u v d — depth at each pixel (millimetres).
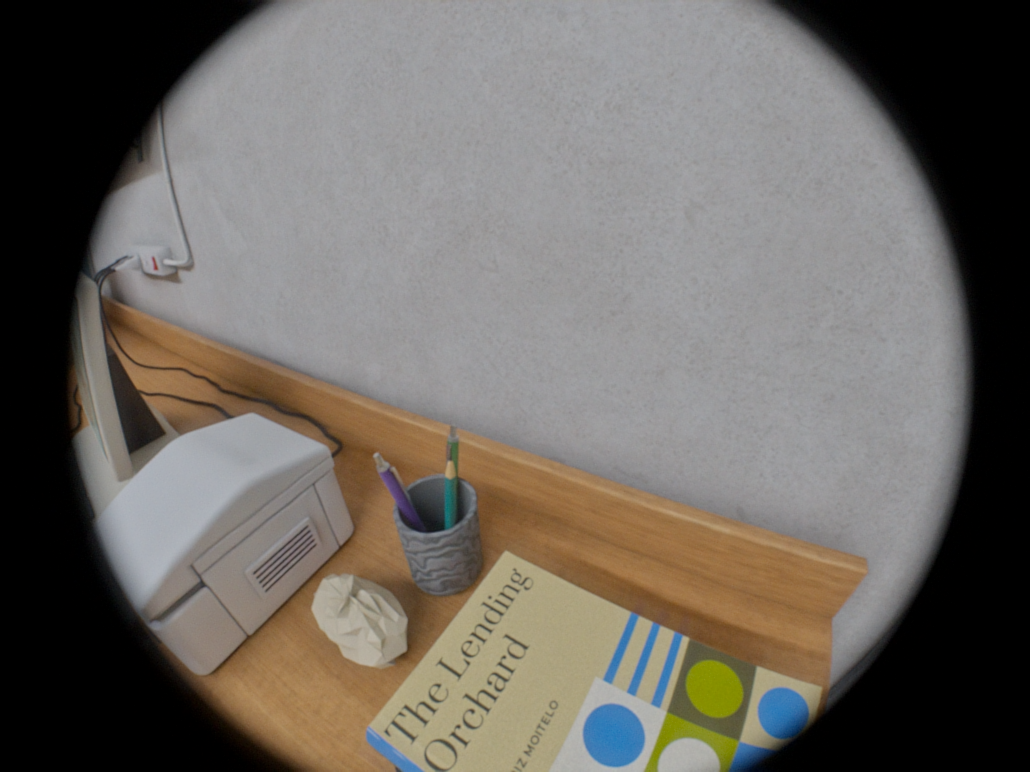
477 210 341
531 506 430
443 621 328
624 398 354
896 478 264
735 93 218
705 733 179
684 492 368
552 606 251
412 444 489
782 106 209
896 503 271
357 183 392
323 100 365
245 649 295
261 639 304
